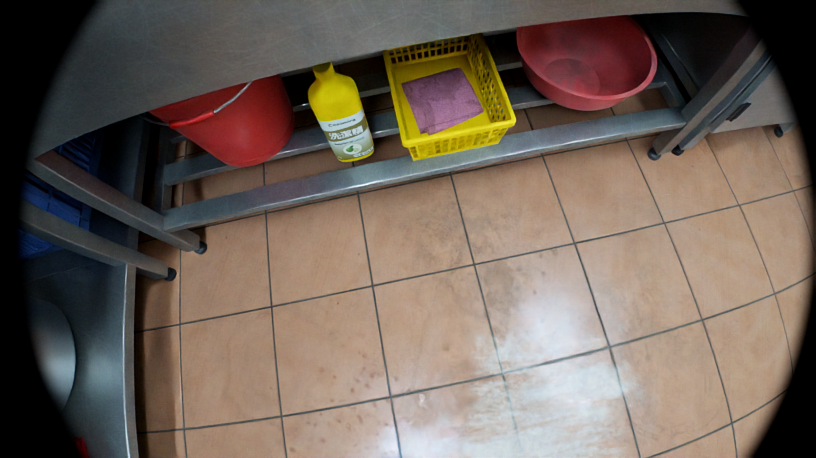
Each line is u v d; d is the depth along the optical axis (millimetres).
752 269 776
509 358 755
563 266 812
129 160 787
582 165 894
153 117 1045
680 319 754
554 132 735
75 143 717
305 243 870
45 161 437
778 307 741
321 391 755
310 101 569
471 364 756
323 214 893
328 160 944
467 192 888
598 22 744
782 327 722
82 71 319
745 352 715
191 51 346
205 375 778
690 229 821
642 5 396
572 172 889
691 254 800
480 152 730
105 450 572
